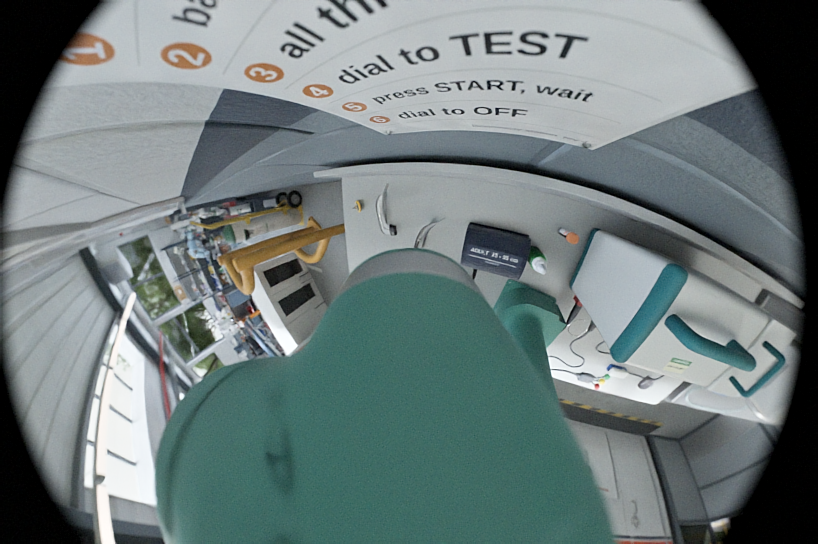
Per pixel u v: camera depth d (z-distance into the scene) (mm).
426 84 57
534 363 206
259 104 64
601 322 172
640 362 110
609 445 929
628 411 901
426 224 407
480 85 51
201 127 63
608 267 177
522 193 281
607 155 77
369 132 150
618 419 984
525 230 307
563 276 300
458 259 407
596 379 328
